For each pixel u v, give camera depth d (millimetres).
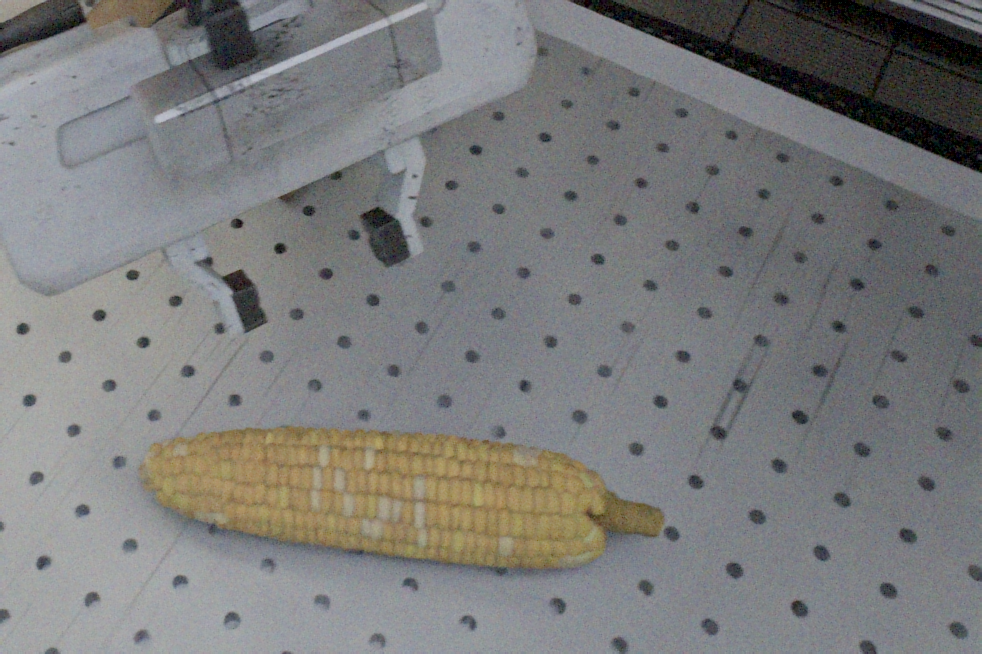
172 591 479
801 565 470
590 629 461
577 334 536
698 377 520
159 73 364
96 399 532
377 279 560
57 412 529
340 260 567
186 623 472
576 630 461
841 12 1788
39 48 405
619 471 497
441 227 575
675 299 544
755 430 504
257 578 480
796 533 478
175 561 487
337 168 424
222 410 525
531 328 540
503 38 427
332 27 359
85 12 676
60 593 482
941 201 570
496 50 427
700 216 569
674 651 454
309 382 532
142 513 499
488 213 578
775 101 611
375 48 357
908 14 1645
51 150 398
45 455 518
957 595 460
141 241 411
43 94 394
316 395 527
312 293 558
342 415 520
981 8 1579
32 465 515
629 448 511
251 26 391
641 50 637
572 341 534
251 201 418
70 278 408
